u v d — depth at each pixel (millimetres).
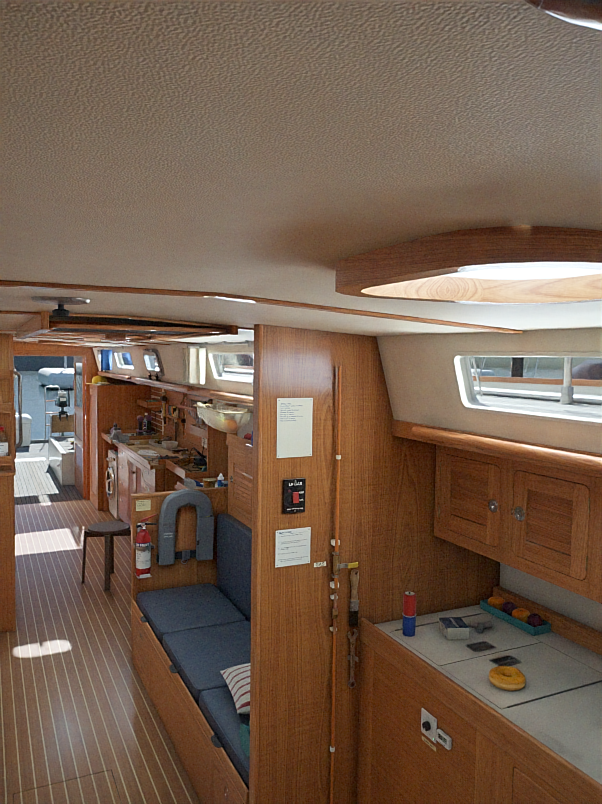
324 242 699
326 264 866
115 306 1694
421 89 297
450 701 1832
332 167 422
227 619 3532
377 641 2172
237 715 2581
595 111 320
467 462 2216
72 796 2730
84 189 487
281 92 303
